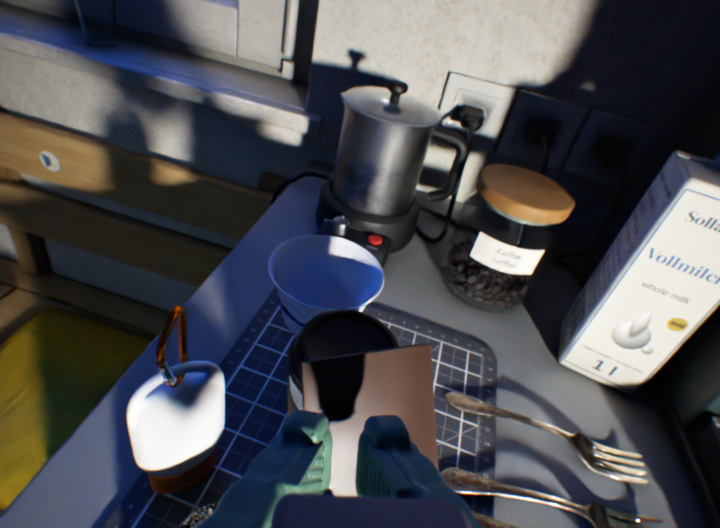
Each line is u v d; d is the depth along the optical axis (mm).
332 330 249
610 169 569
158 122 710
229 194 689
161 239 778
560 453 338
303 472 139
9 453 629
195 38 724
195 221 736
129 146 750
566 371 411
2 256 1005
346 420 207
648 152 557
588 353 395
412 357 223
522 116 561
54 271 988
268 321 387
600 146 551
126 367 779
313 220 537
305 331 242
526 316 465
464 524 67
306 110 638
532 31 517
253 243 478
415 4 531
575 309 430
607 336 379
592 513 293
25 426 661
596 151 558
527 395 378
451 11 526
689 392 357
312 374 201
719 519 298
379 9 544
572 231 639
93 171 731
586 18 498
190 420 227
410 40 554
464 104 571
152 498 258
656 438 367
